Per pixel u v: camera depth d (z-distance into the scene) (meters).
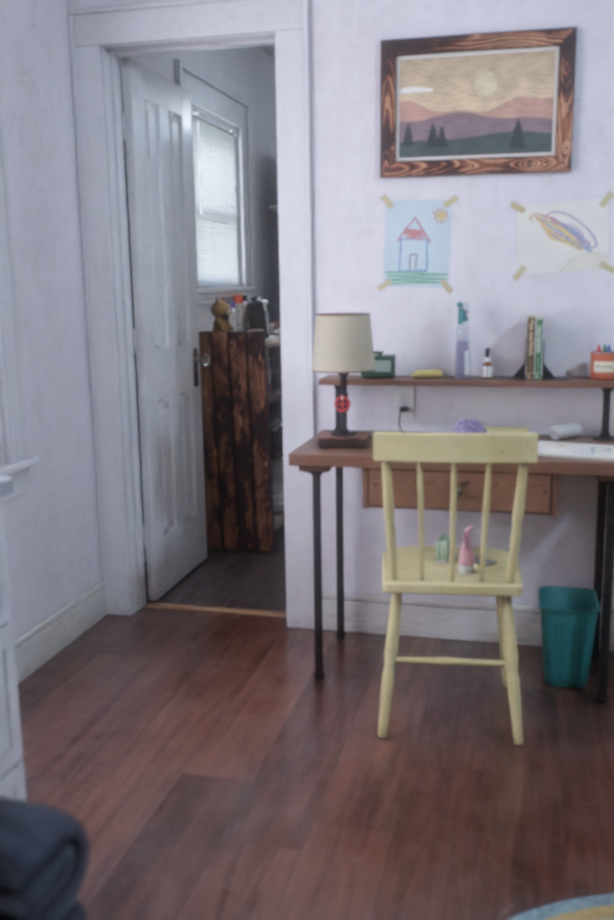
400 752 2.467
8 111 2.802
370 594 3.295
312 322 3.145
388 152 2.976
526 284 2.972
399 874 1.958
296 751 2.481
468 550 2.516
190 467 3.991
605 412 2.889
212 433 4.281
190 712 2.717
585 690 2.823
